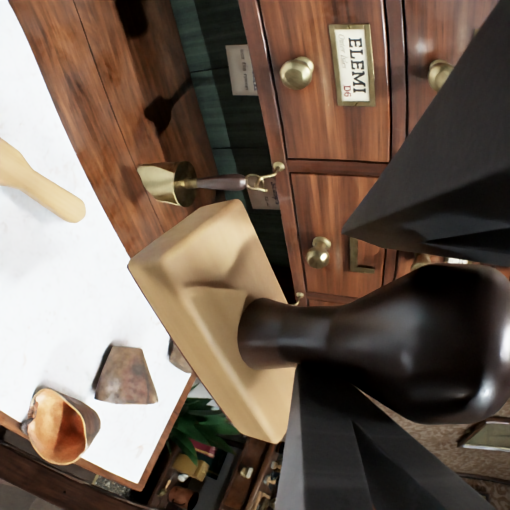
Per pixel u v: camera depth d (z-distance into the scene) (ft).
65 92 1.055
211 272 0.246
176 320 0.248
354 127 0.961
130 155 1.441
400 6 0.673
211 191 2.137
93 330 1.332
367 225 0.178
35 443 0.967
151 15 1.369
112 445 1.435
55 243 1.125
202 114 1.914
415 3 0.654
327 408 0.191
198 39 1.586
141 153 1.506
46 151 1.032
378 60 0.797
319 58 0.849
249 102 1.773
